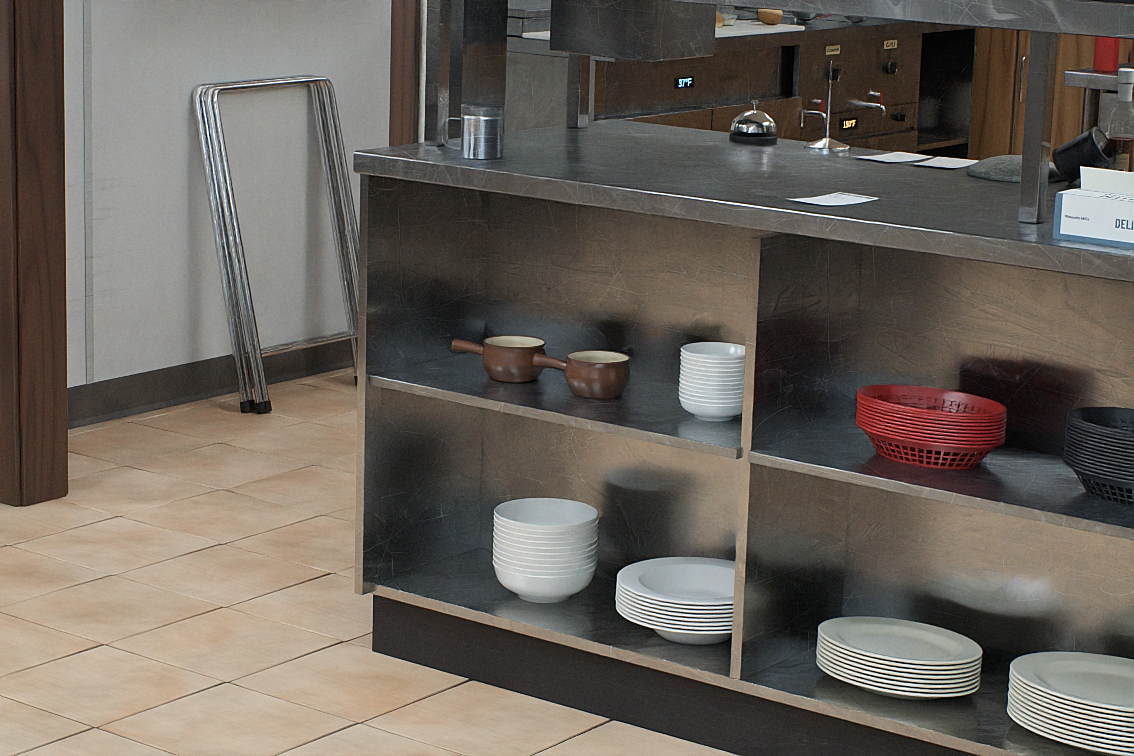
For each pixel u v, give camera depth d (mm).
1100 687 3883
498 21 4646
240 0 6448
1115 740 3766
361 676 4487
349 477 5825
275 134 6624
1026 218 3798
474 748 4158
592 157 4384
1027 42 8203
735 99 7120
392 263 4474
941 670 3984
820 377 4158
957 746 3874
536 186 4147
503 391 4374
